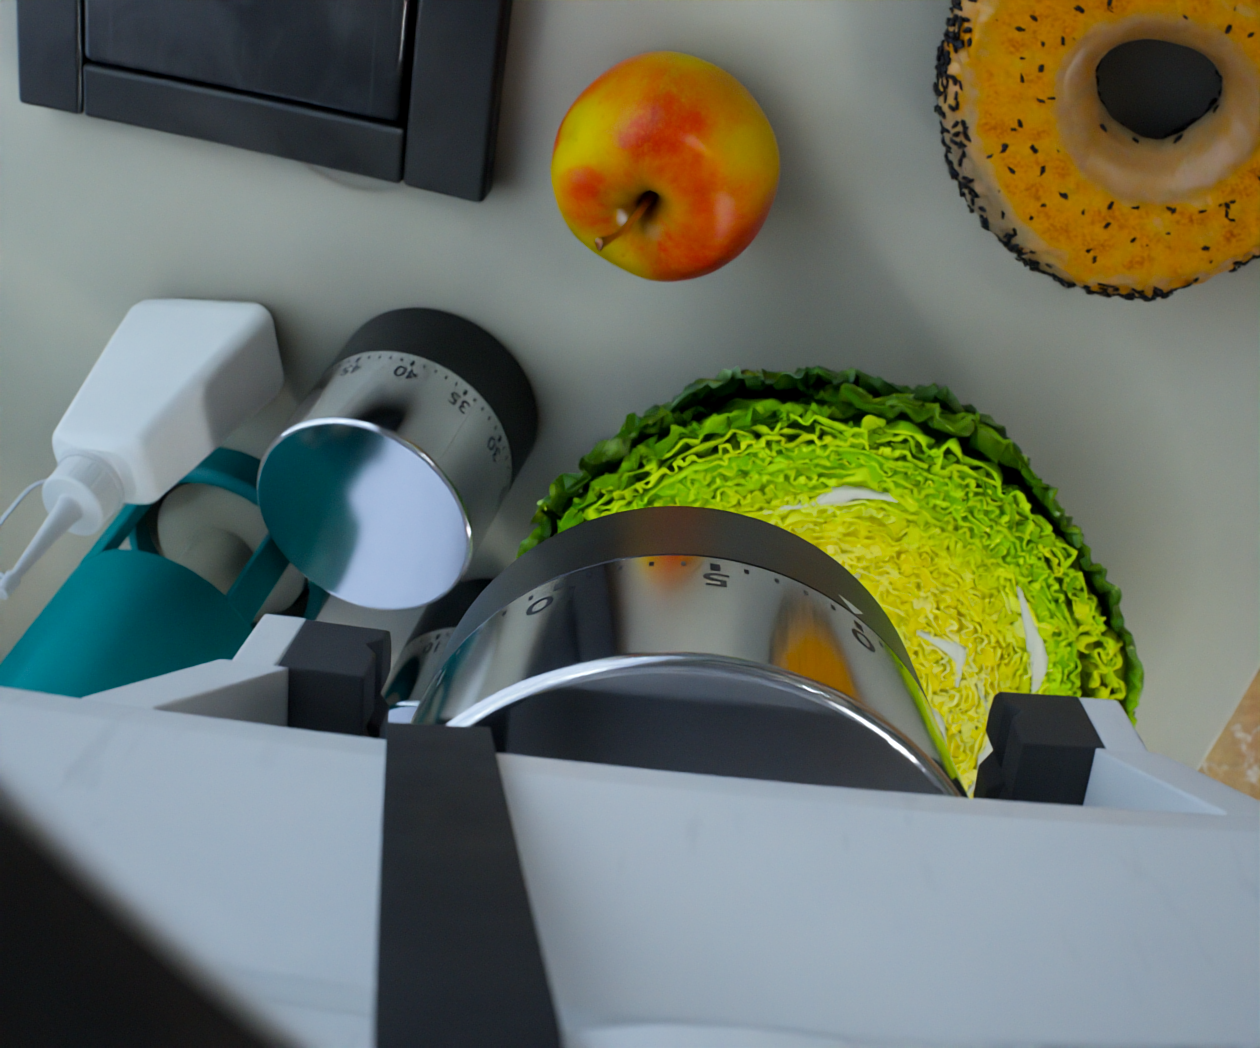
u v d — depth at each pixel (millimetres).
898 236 454
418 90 450
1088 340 457
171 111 474
